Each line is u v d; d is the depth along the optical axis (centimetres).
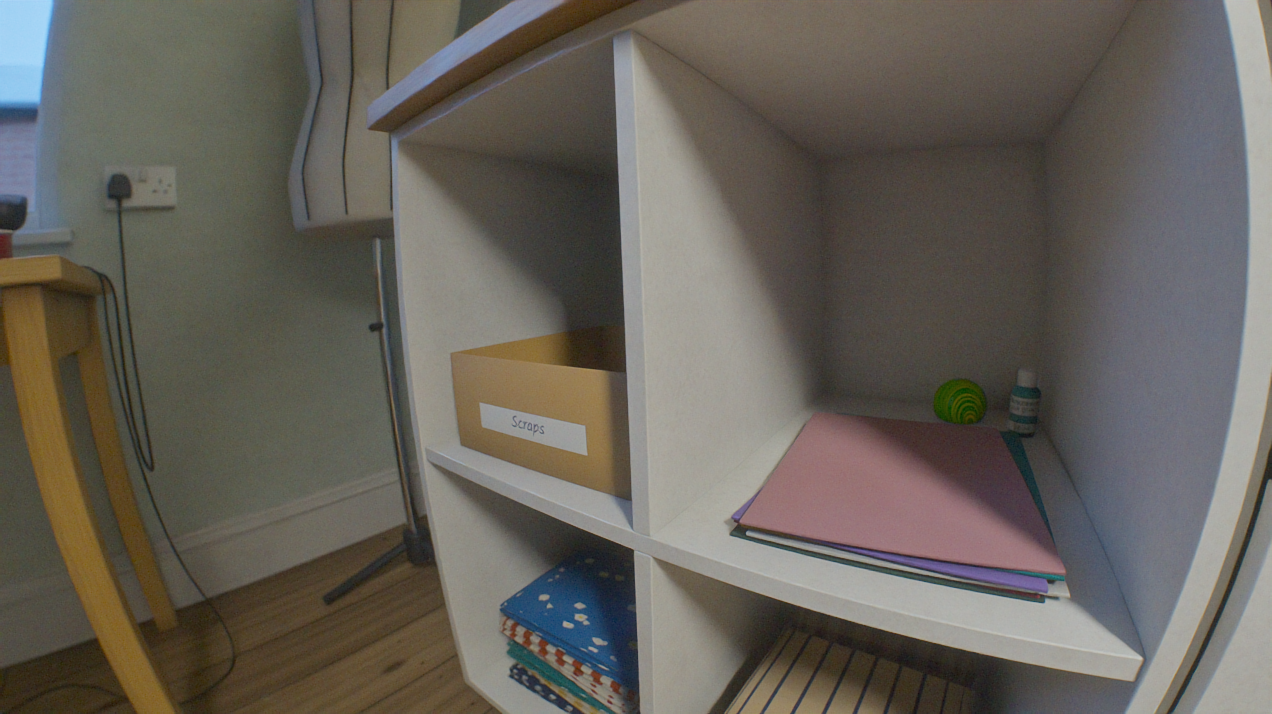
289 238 97.5
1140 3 17.0
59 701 42.3
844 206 68.1
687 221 36.6
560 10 29.5
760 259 49.3
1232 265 12.5
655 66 32.1
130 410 61.5
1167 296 19.0
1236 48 9.9
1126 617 17.8
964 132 49.5
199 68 75.3
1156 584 16.0
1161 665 13.9
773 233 52.3
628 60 30.2
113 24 58.8
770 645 66.0
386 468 120.9
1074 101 33.9
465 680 62.8
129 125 66.1
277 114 91.2
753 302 48.1
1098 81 26.8
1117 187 26.0
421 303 55.4
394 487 120.9
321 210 74.1
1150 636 15.1
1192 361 16.0
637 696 46.8
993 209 54.7
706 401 40.8
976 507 30.2
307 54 72.9
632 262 32.5
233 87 82.0
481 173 60.9
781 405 57.6
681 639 40.7
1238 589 12.2
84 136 59.4
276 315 96.4
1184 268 16.9
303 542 100.0
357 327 113.2
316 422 105.2
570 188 74.7
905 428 48.8
